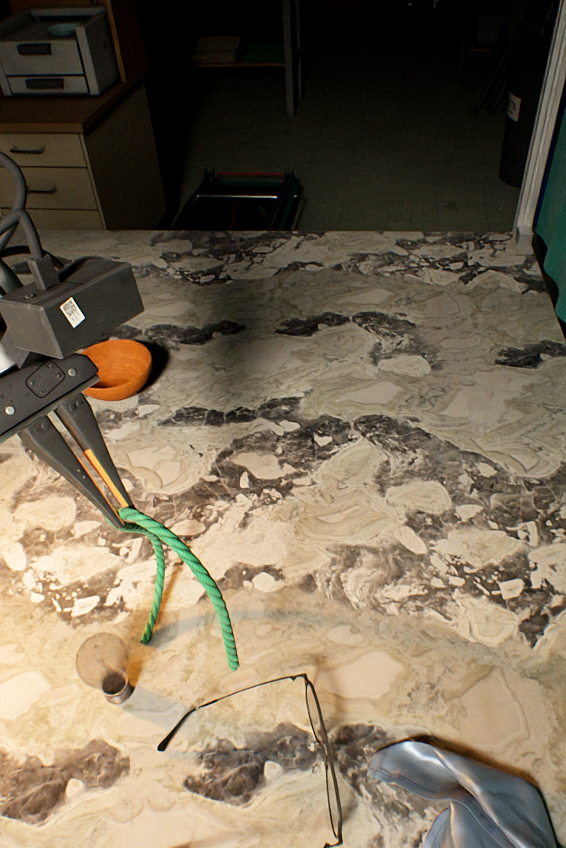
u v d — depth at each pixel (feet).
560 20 3.353
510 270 3.908
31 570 2.478
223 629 1.680
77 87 7.236
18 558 2.522
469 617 2.241
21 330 1.204
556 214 3.875
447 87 14.700
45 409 1.563
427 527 2.533
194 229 9.139
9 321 1.214
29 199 7.470
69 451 1.569
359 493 2.678
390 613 2.267
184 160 12.254
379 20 19.873
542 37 10.039
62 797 1.886
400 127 12.967
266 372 3.300
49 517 2.667
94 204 7.380
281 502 2.663
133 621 2.295
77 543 2.561
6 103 7.316
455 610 2.263
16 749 1.992
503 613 2.246
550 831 1.722
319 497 2.673
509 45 12.386
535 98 9.624
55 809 1.863
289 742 1.966
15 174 1.294
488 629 2.205
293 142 12.657
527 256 4.020
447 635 2.196
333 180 11.226
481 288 3.777
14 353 1.439
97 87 7.217
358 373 3.257
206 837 1.792
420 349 3.377
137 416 3.101
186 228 9.175
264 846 1.770
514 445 2.834
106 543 2.554
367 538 2.508
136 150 8.271
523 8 12.065
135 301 1.279
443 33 18.309
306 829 1.794
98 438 1.624
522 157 10.265
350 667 2.130
